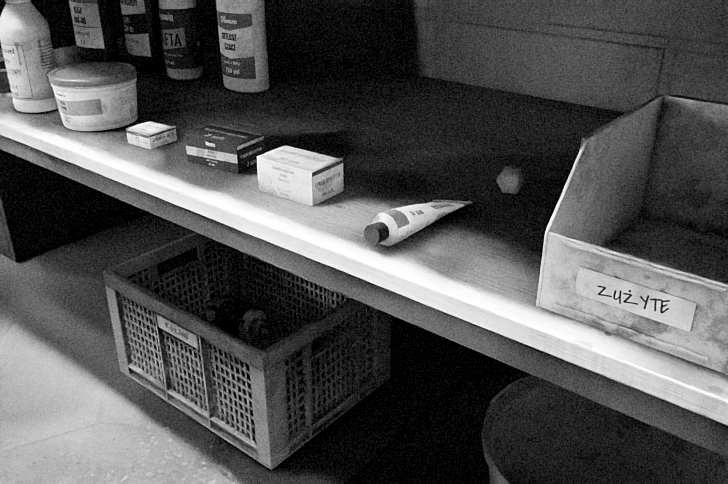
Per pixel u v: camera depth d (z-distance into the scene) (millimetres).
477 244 694
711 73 1021
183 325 1119
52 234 1781
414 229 696
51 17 1627
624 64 1093
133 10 1318
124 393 1283
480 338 609
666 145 706
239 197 800
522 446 933
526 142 973
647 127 680
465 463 1125
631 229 714
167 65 1272
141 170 877
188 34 1244
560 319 573
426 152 936
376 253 677
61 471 1111
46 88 1094
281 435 1094
